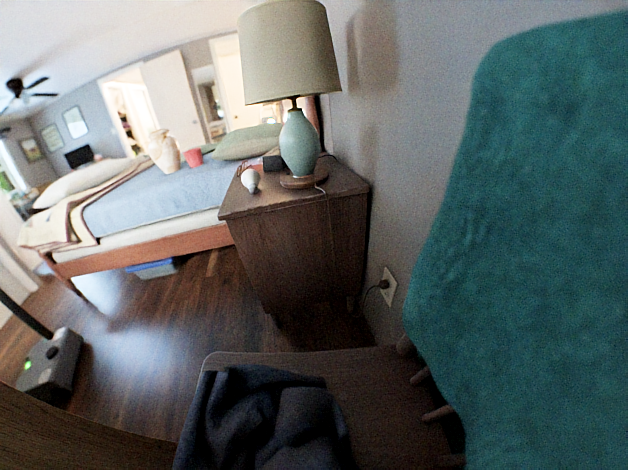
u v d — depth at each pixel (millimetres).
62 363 611
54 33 895
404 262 452
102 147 2785
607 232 53
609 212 52
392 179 431
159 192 908
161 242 1037
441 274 186
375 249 614
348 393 279
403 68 285
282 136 499
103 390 629
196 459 176
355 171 639
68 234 831
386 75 337
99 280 1294
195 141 3019
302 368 323
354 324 837
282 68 340
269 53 327
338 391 284
